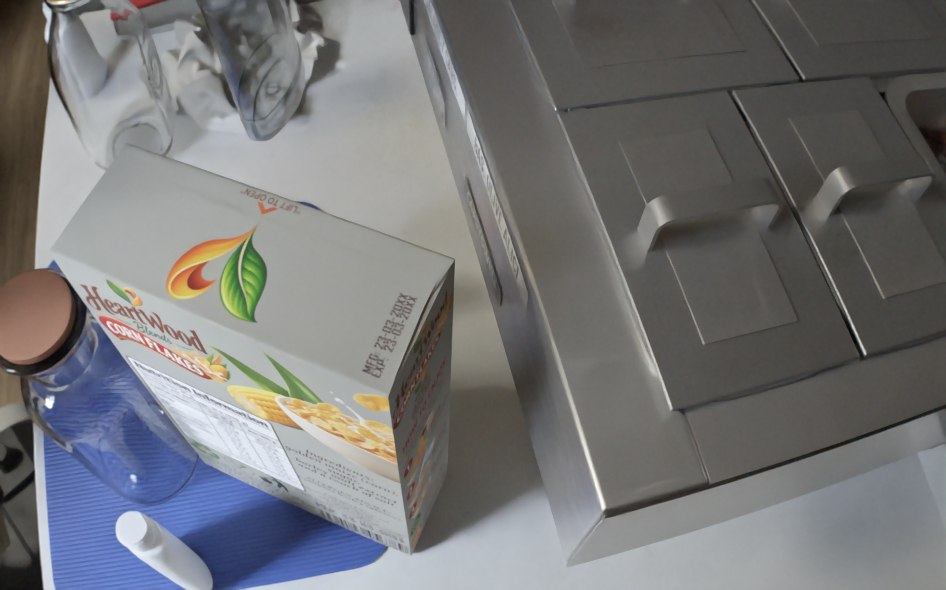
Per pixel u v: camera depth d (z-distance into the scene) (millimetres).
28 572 1278
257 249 366
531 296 393
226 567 602
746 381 360
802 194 413
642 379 367
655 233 379
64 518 614
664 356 366
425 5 519
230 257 364
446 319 398
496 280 469
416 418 416
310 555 609
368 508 525
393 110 828
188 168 389
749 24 478
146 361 452
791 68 460
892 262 392
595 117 434
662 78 450
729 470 346
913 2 504
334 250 366
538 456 451
